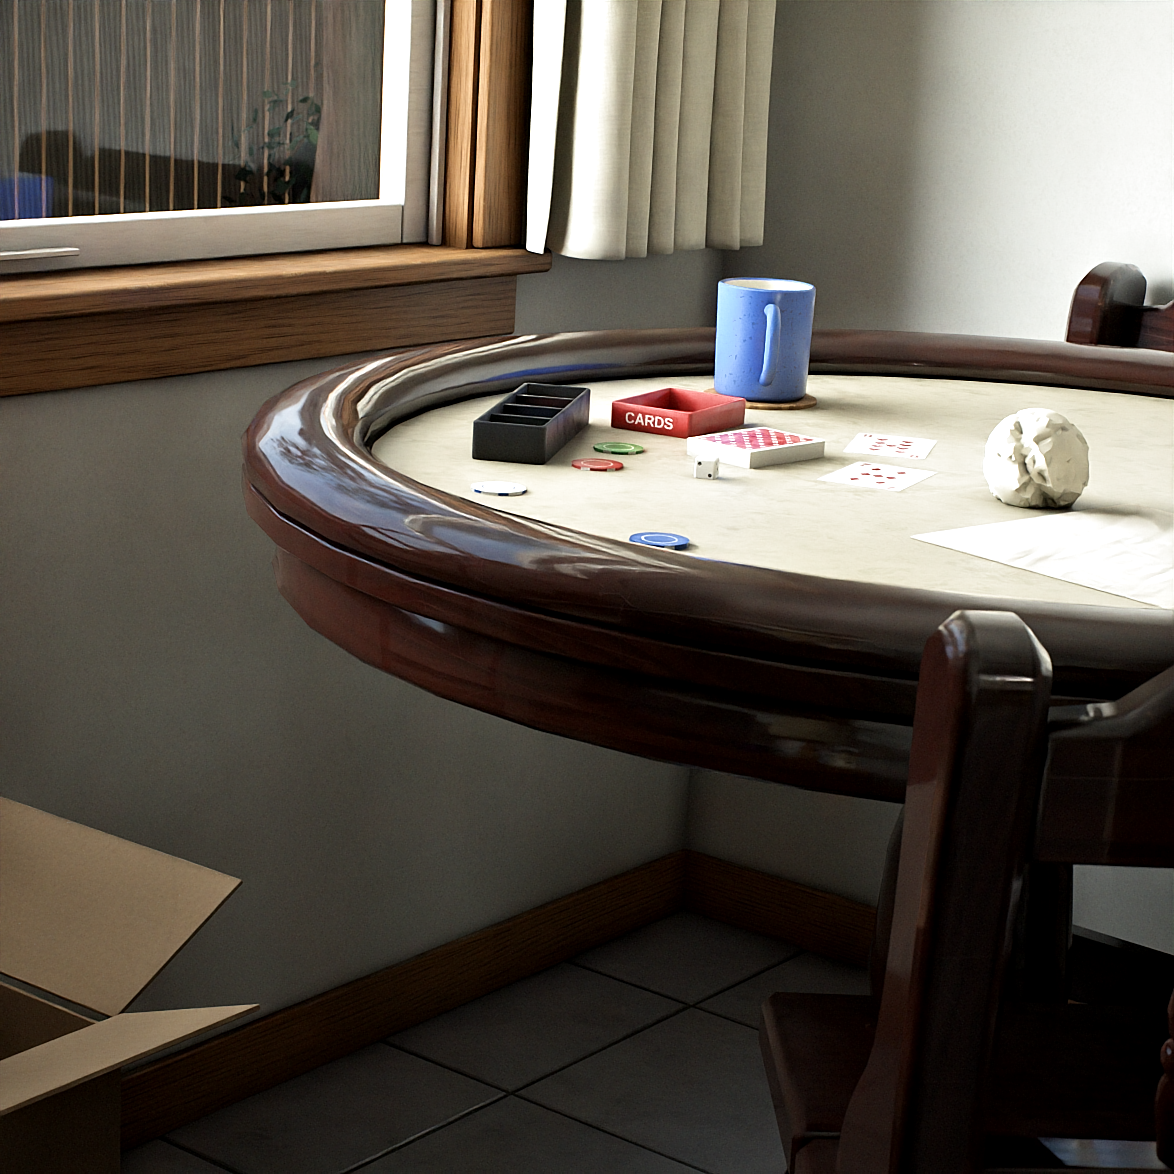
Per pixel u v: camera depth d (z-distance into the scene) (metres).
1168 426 2.192
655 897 3.016
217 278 2.229
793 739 1.426
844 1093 1.478
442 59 2.510
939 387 2.334
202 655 2.360
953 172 2.696
